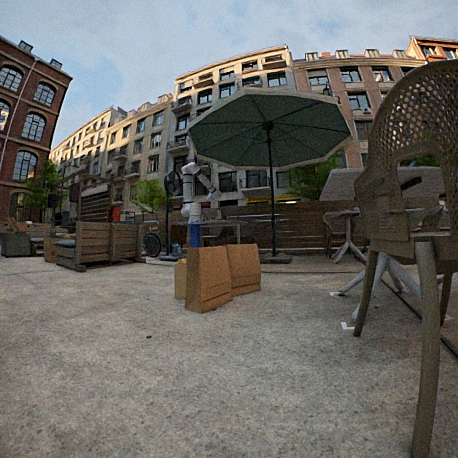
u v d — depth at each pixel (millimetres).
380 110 341
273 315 1035
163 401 397
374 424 259
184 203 2670
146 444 249
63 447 176
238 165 4691
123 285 1615
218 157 4181
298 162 4425
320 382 461
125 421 300
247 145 3987
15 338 470
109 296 1268
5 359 339
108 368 495
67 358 482
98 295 1257
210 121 2824
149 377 493
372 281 655
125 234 2900
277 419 343
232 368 575
